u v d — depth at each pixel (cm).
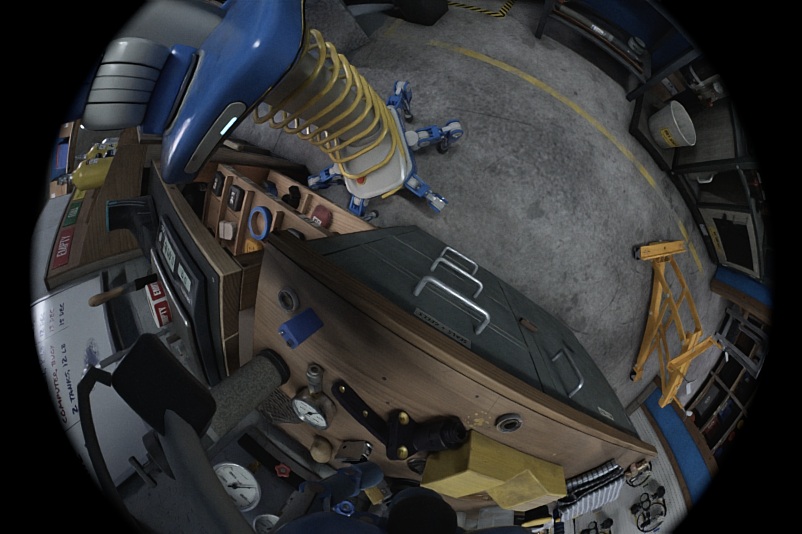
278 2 6.2
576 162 74.2
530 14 46.9
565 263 88.8
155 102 7.7
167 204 25.9
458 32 68.0
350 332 21.6
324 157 111.3
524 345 37.9
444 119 88.6
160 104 8.7
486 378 18.6
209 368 28.2
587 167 72.7
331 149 62.6
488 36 64.3
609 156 65.6
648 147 49.1
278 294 22.8
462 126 87.3
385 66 86.4
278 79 12.8
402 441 19.2
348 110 45.3
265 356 25.3
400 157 72.7
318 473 33.7
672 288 62.6
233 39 7.0
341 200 115.0
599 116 60.4
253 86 11.8
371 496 23.5
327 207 83.1
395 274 37.2
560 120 70.4
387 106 69.3
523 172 85.0
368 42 82.6
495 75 73.1
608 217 74.8
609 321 85.4
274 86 13.2
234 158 68.8
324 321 22.4
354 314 20.9
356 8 72.5
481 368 19.5
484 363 20.5
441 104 86.5
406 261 46.2
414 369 20.6
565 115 68.4
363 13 73.7
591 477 15.5
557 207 83.9
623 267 76.8
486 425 20.1
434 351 19.4
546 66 61.3
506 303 59.4
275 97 32.8
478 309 31.2
